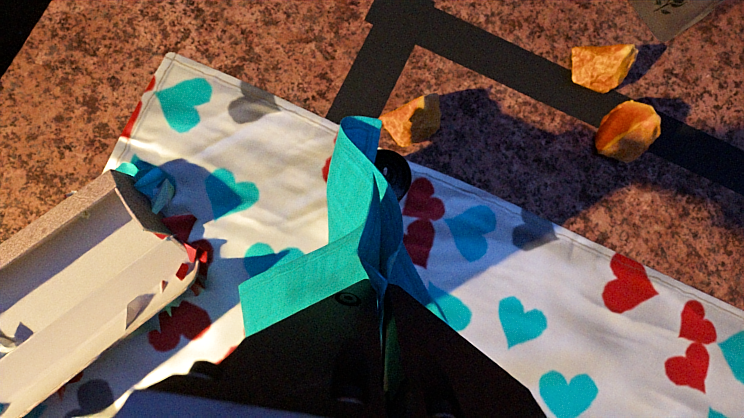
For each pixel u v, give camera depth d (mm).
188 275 216
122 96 240
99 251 224
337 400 60
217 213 235
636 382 244
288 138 245
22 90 235
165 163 236
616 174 263
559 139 263
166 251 220
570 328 245
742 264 262
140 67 243
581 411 239
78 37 242
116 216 228
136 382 219
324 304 93
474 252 246
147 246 227
